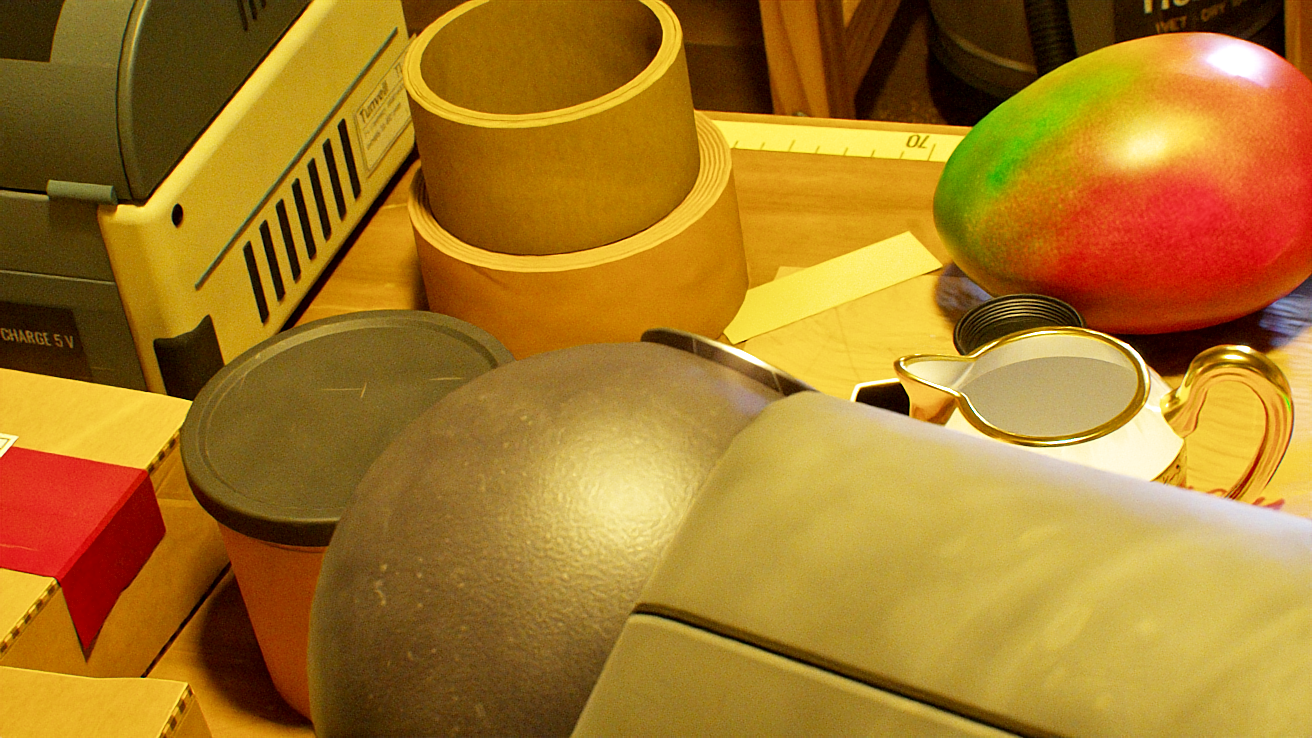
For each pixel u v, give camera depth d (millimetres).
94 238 948
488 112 1014
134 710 730
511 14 1000
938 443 322
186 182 950
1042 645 275
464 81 1002
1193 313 926
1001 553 290
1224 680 258
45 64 927
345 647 359
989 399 848
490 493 351
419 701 349
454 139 946
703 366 368
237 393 863
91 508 872
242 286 990
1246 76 926
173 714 729
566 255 960
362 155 1059
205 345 969
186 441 845
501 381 369
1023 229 923
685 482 349
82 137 927
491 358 858
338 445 838
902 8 2821
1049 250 920
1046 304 918
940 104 2685
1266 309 968
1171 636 266
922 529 300
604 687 324
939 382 825
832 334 988
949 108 2678
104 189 933
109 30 922
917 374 821
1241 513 289
